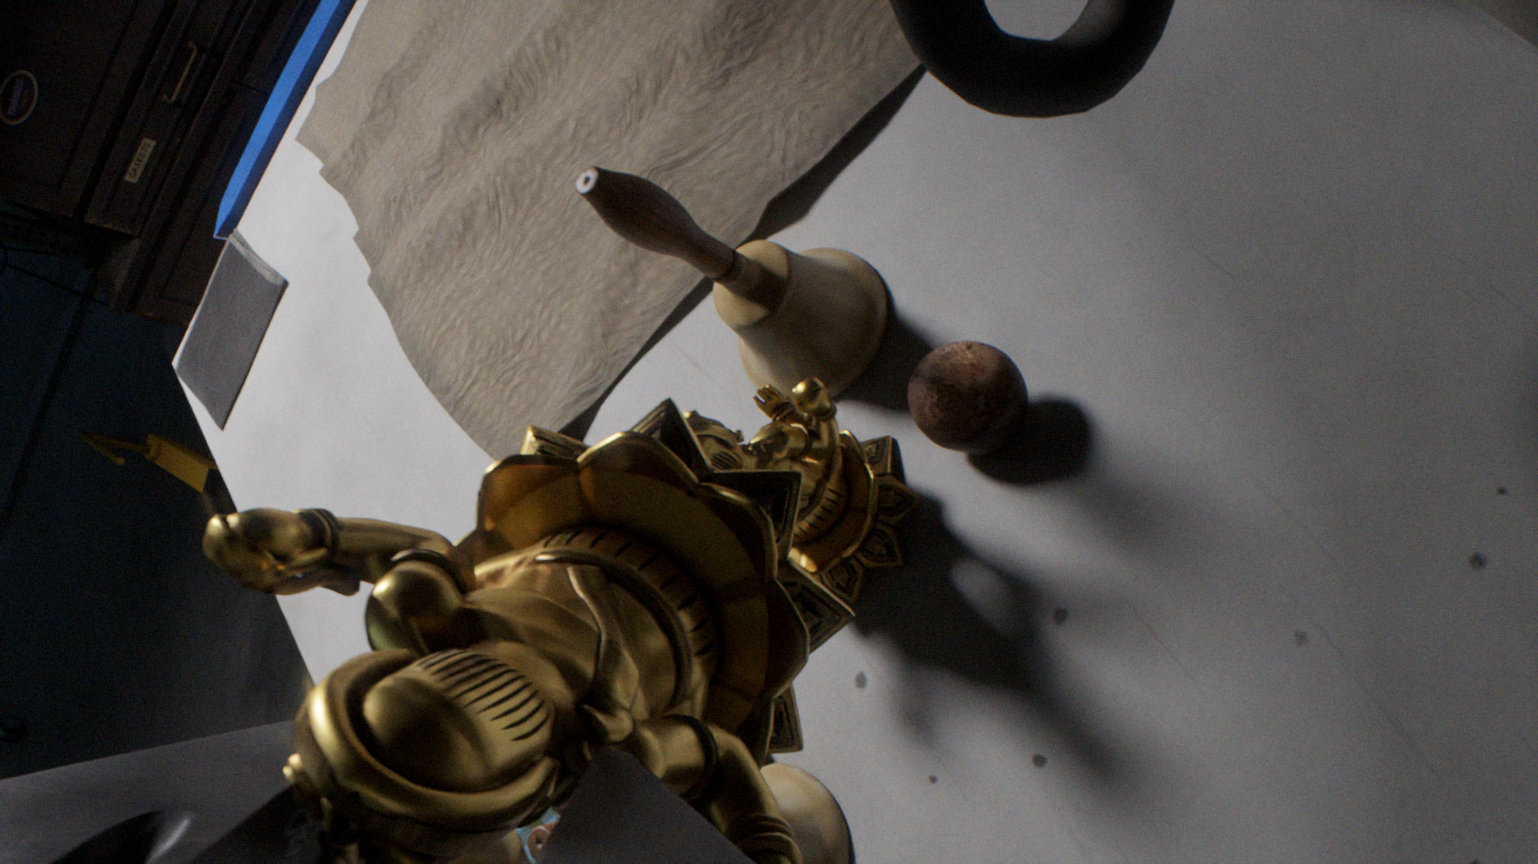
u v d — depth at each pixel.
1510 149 0.164
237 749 0.114
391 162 0.680
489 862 0.578
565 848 0.093
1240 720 0.277
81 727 3.370
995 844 0.358
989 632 0.358
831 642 0.420
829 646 0.421
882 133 0.371
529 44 0.537
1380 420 0.223
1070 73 0.200
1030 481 0.338
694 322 0.473
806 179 0.408
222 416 0.897
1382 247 0.210
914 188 0.363
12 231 2.427
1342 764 0.246
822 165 0.400
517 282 0.574
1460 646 0.210
